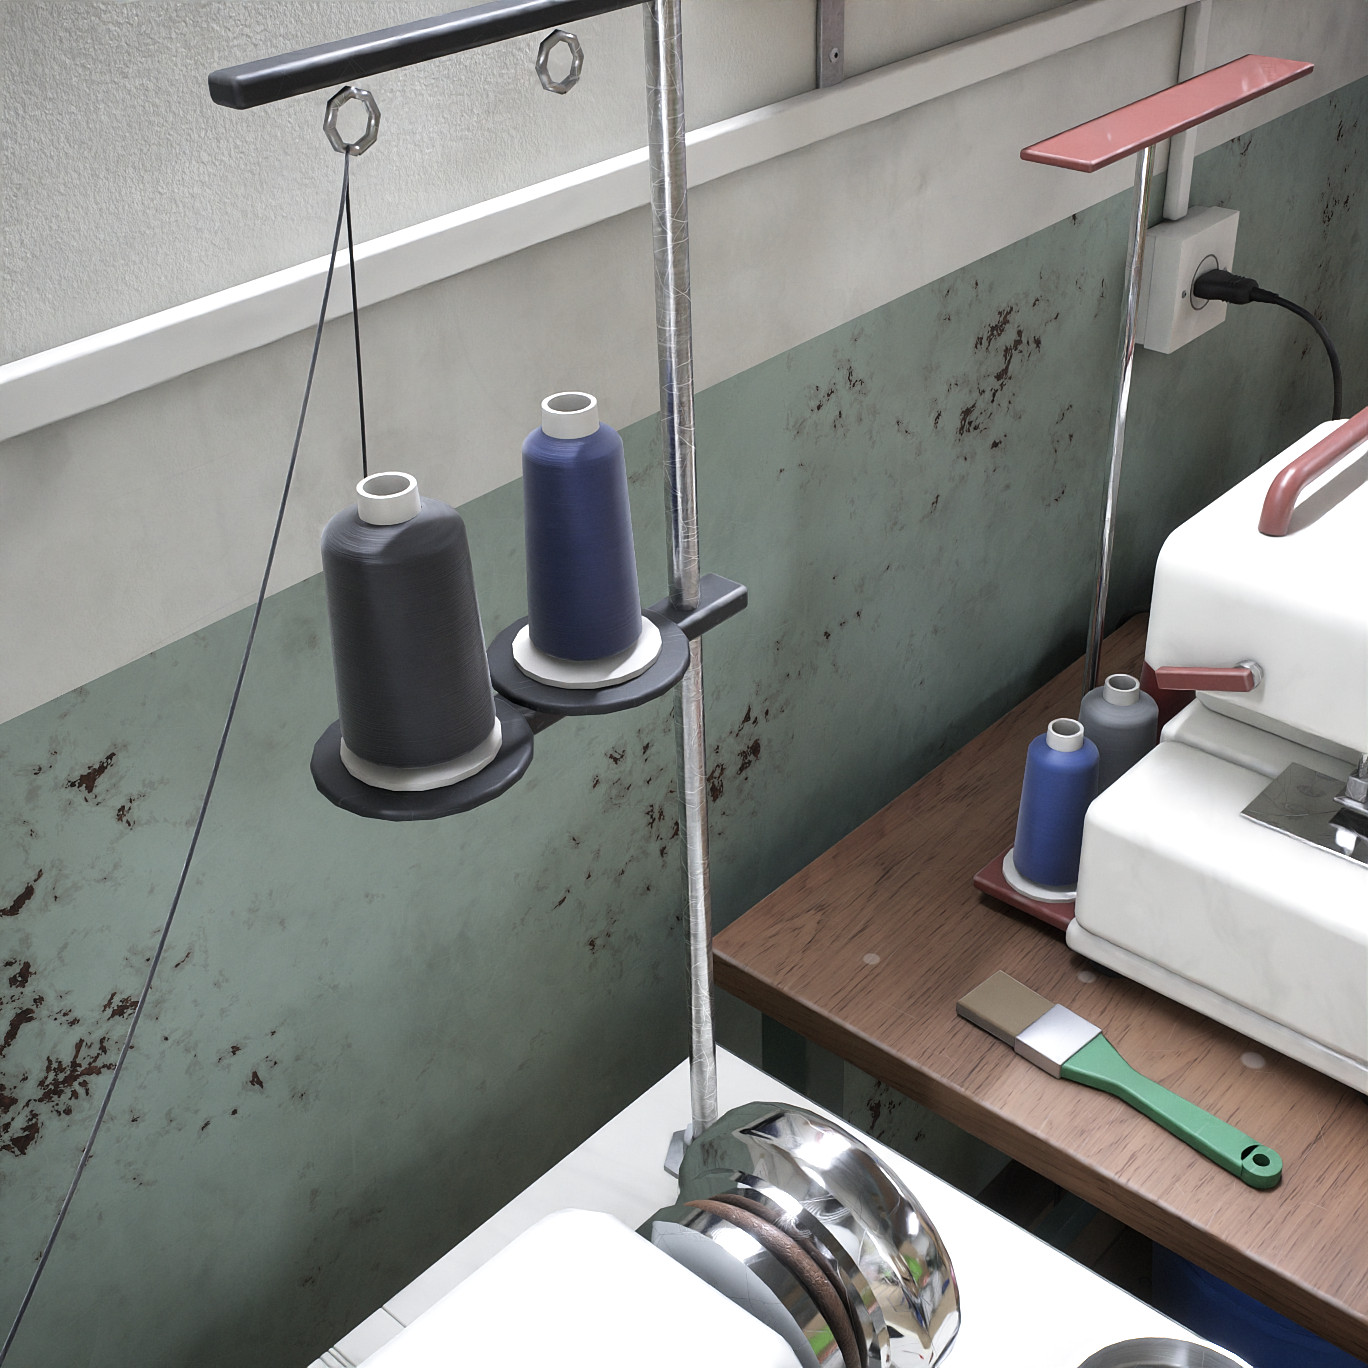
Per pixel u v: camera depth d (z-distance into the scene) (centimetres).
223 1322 96.0
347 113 75.2
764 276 99.8
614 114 86.8
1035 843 109.2
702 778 82.3
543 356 88.9
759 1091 100.6
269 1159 94.3
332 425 80.4
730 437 102.5
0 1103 79.5
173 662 78.3
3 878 75.5
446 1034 101.9
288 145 73.5
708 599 78.0
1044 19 109.5
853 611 119.0
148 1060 85.3
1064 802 107.0
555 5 59.7
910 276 110.5
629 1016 115.6
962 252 113.9
